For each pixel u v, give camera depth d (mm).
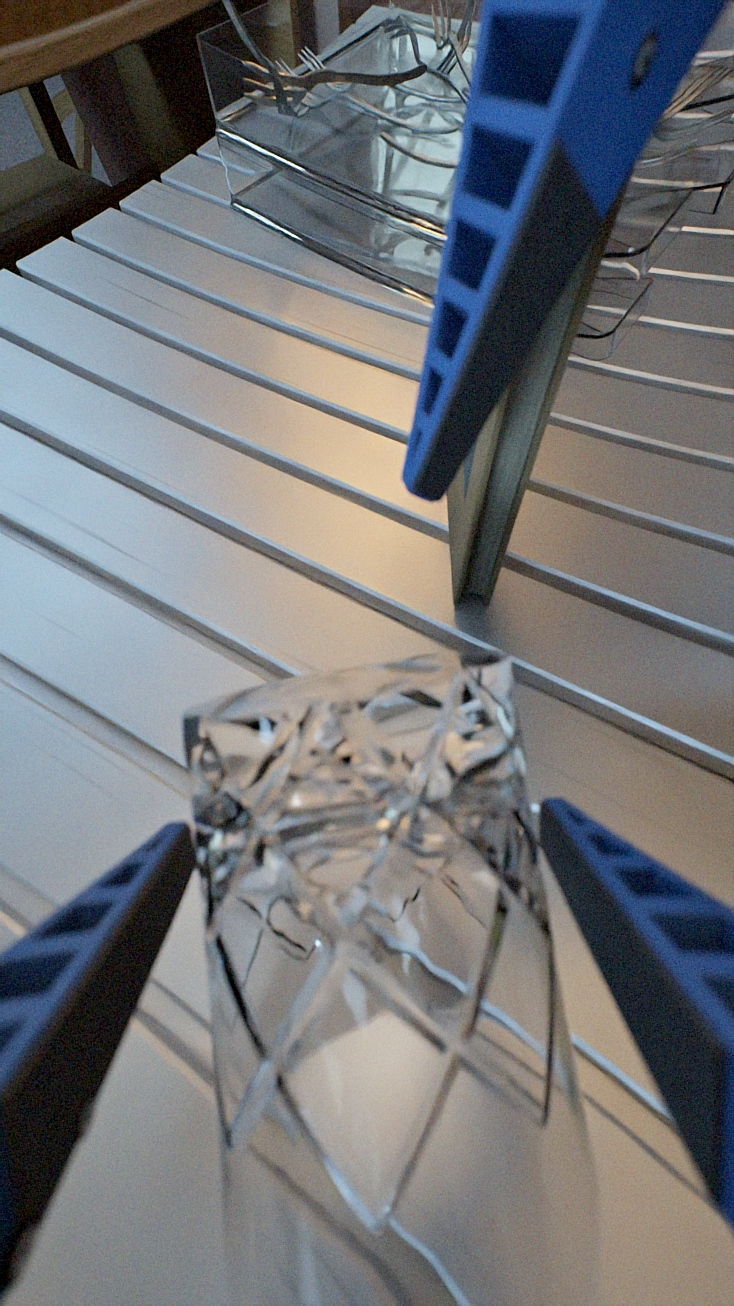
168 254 397
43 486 274
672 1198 140
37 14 771
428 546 251
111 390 330
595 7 69
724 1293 134
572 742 198
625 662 215
